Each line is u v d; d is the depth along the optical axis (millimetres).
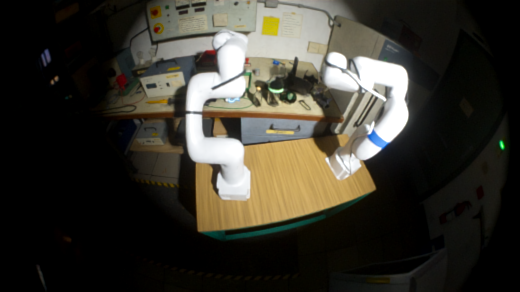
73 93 694
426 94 604
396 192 1369
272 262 1026
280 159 765
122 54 817
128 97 819
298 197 650
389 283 353
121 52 799
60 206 896
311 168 739
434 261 247
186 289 825
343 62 416
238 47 369
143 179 1390
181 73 703
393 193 1371
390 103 349
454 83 638
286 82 771
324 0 742
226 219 582
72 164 1116
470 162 476
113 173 1380
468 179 481
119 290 627
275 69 1026
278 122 797
